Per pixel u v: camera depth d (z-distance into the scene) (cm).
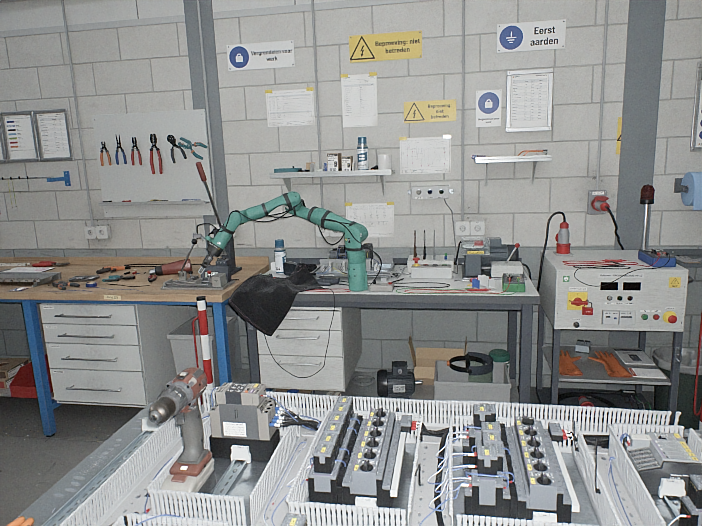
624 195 304.9
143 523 100.2
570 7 291.1
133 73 341.8
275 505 113.7
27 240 380.3
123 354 302.8
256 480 122.9
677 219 303.2
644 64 289.9
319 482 110.4
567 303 263.4
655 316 257.0
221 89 333.9
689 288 309.4
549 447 115.8
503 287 262.7
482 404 123.9
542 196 313.4
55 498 119.2
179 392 108.3
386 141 322.7
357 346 325.0
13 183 373.0
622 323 259.9
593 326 263.8
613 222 284.0
